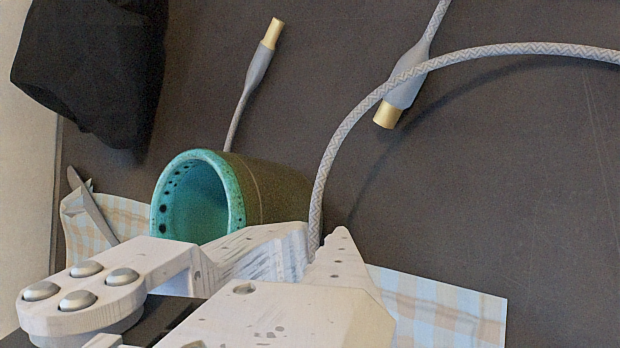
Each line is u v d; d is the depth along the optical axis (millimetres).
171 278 114
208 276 117
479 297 160
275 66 225
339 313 86
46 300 89
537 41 151
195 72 264
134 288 92
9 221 351
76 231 339
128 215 303
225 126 247
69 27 250
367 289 109
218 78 251
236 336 81
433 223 172
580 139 143
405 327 177
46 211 369
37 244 366
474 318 161
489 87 161
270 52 220
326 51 206
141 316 97
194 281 112
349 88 197
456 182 167
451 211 168
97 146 333
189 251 110
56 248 371
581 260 142
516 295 154
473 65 164
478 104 163
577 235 143
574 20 145
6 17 341
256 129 232
